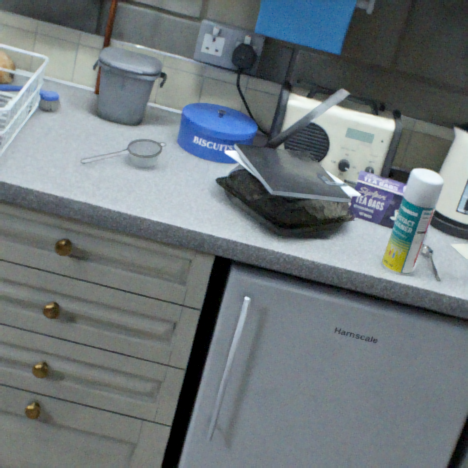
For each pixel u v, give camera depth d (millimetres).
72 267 2259
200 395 2369
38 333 2334
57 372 2375
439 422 2355
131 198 2214
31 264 2263
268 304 2262
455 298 2184
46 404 2408
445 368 2297
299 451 2411
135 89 2492
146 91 2505
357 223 2375
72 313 2309
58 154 2314
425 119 2668
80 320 2320
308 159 2358
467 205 2417
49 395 2397
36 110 2492
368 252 2261
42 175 2208
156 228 2164
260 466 2436
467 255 2357
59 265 2259
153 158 2342
